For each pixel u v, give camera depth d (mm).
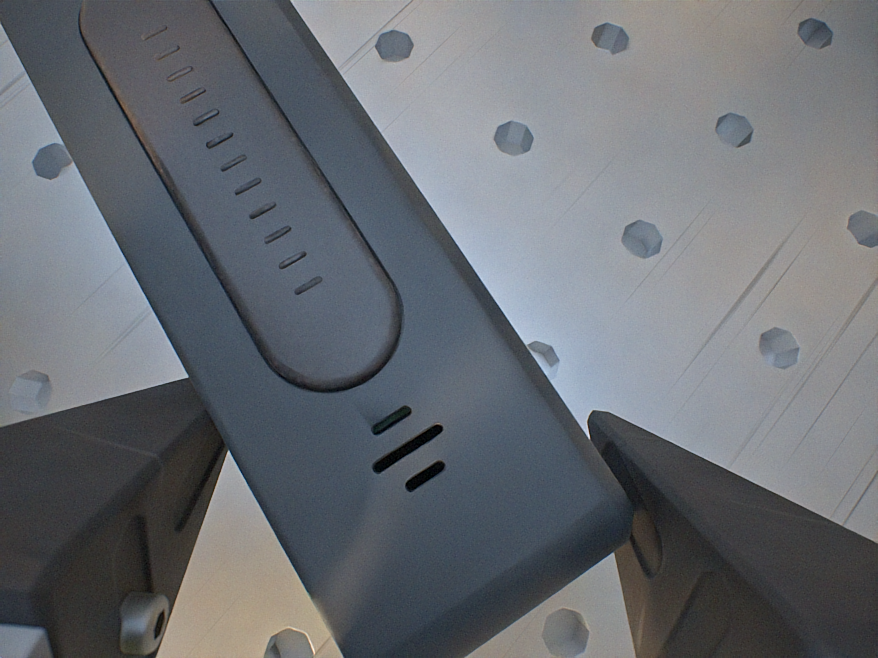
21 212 168
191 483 76
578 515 74
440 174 174
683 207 173
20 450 59
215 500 151
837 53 187
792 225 173
